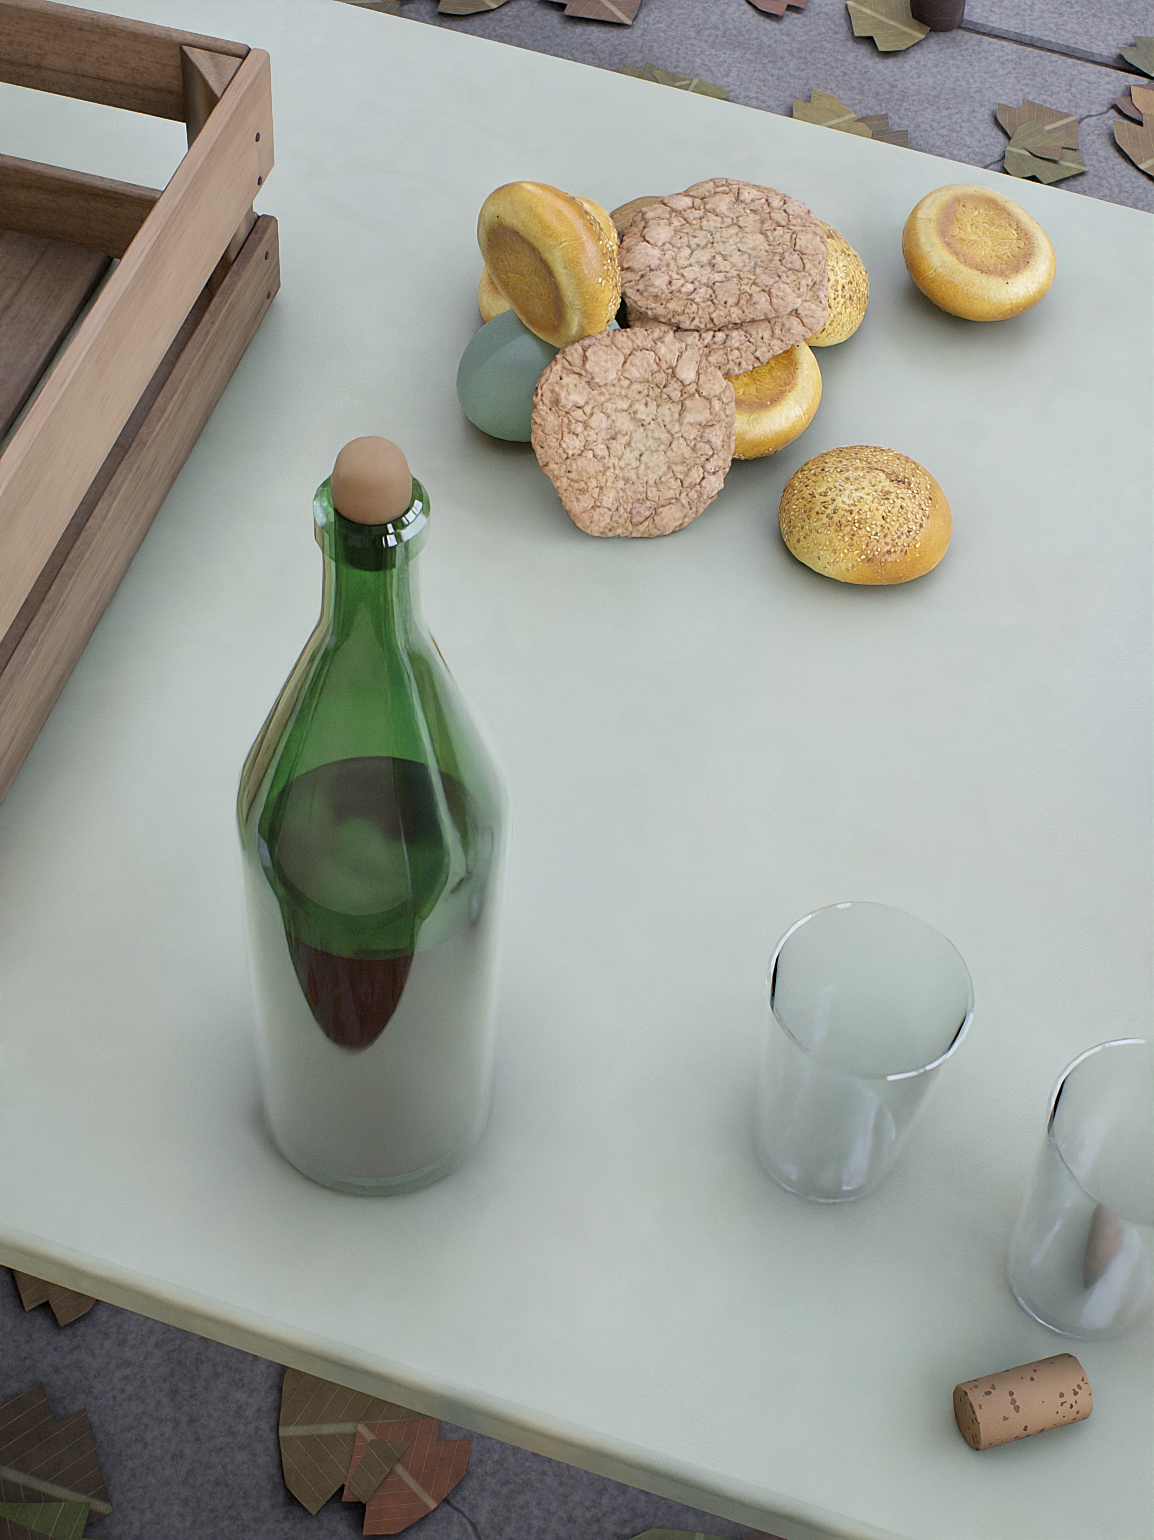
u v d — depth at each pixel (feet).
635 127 4.024
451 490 3.484
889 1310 2.744
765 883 3.097
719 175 3.961
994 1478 2.628
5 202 3.685
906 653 3.351
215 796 3.124
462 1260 2.748
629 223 3.685
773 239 3.563
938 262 3.691
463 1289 2.726
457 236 3.825
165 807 3.108
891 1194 2.835
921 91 8.106
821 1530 2.599
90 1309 5.234
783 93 8.048
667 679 3.294
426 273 3.767
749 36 8.231
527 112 4.030
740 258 3.547
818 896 3.089
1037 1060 2.960
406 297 3.730
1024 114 8.035
